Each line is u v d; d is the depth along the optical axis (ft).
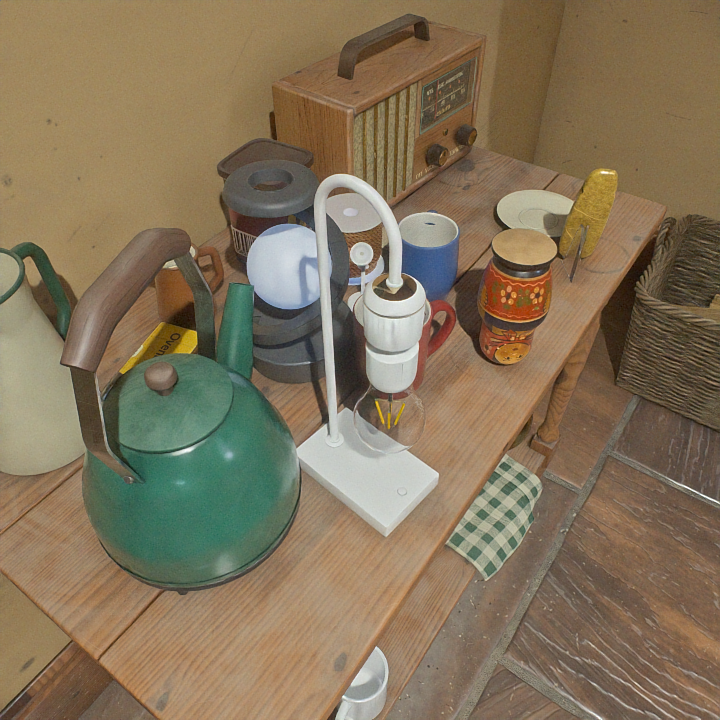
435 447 2.073
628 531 4.521
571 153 6.225
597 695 3.780
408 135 2.866
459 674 3.870
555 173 3.263
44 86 2.070
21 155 2.103
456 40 2.921
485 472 2.006
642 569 4.328
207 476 1.511
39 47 2.005
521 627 4.060
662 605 4.154
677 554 4.399
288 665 1.608
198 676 1.591
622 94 5.620
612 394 5.410
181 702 1.550
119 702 3.778
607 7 5.279
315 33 3.026
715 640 3.995
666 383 5.114
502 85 5.081
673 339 4.756
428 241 2.561
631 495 4.725
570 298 2.581
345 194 2.647
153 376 1.490
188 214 2.839
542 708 3.738
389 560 1.801
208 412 1.531
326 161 2.667
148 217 2.657
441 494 1.950
